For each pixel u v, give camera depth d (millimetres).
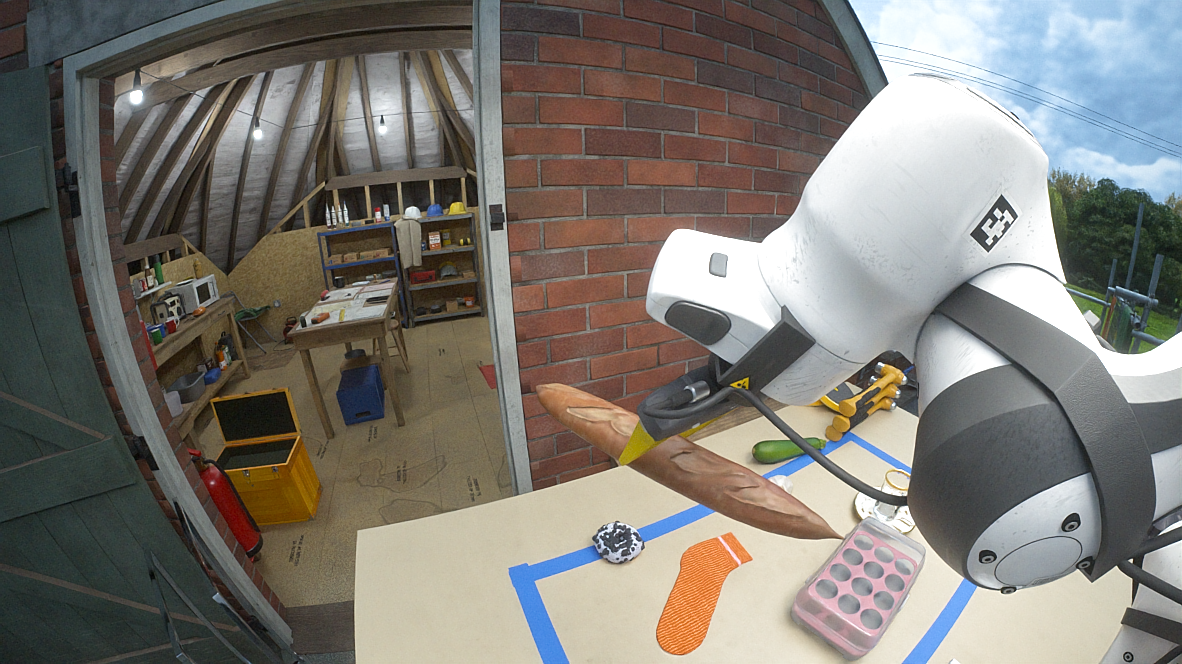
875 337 158
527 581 559
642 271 1071
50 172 297
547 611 508
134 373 624
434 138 4184
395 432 2495
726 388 196
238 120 2471
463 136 4108
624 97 886
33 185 266
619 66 851
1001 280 112
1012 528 67
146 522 585
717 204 1091
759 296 184
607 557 591
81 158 376
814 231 154
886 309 143
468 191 4977
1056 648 223
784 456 791
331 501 1825
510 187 861
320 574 1371
